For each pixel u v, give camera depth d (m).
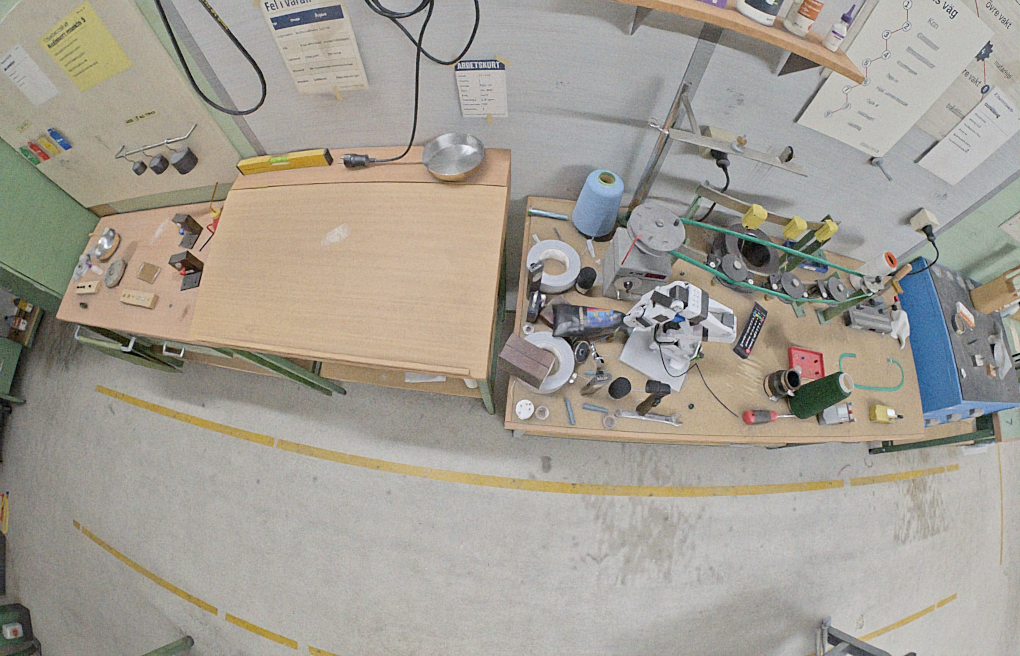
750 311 0.865
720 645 1.240
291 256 0.769
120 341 1.259
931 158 0.484
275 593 1.335
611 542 1.450
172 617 1.218
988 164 0.400
